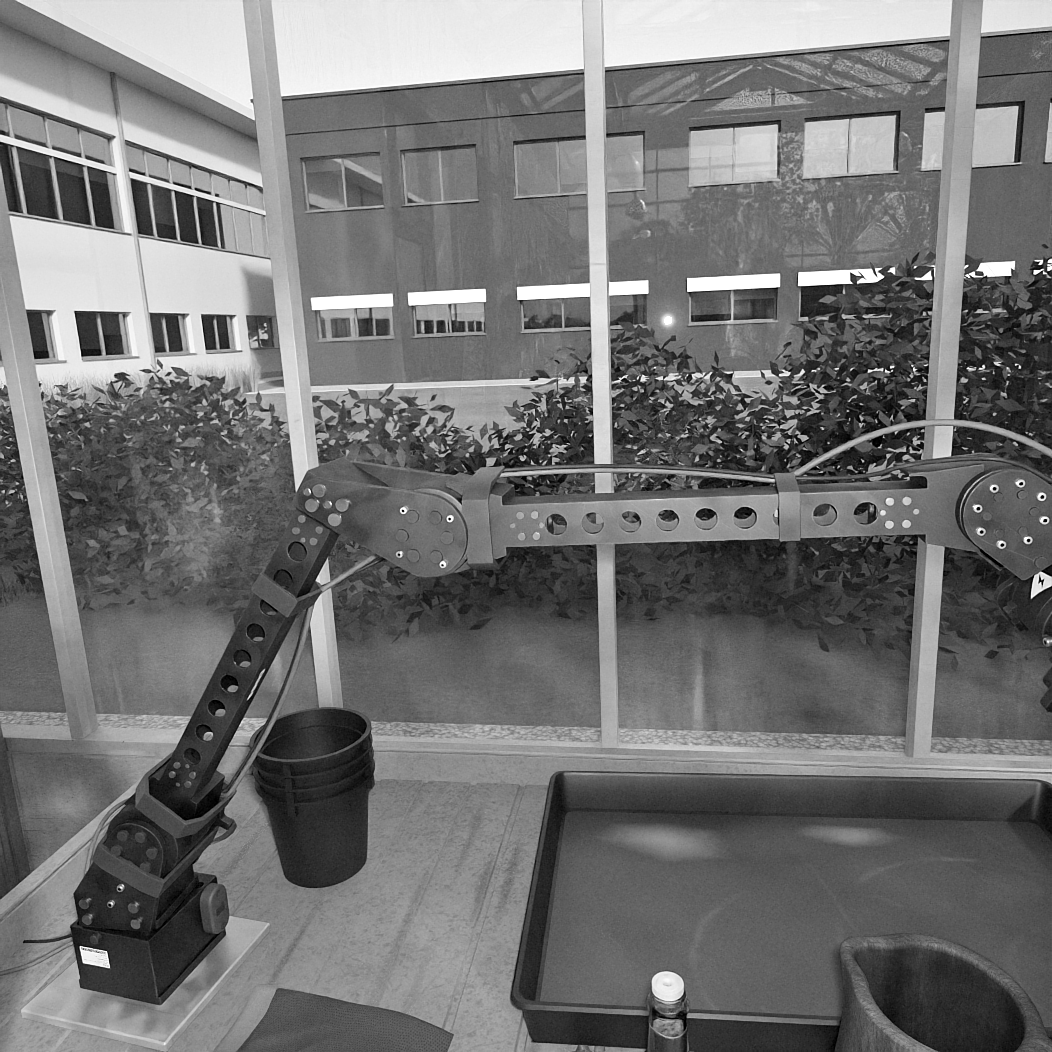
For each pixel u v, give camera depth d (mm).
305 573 668
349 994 774
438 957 815
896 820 997
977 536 561
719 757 1077
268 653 696
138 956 750
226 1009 762
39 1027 751
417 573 626
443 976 790
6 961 835
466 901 894
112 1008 756
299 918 879
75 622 1893
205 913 808
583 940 823
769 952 797
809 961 784
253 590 678
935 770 1034
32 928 871
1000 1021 537
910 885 882
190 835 747
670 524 640
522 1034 726
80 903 752
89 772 1917
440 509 612
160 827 732
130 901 745
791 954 793
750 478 630
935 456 1507
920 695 1611
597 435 1586
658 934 827
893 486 588
